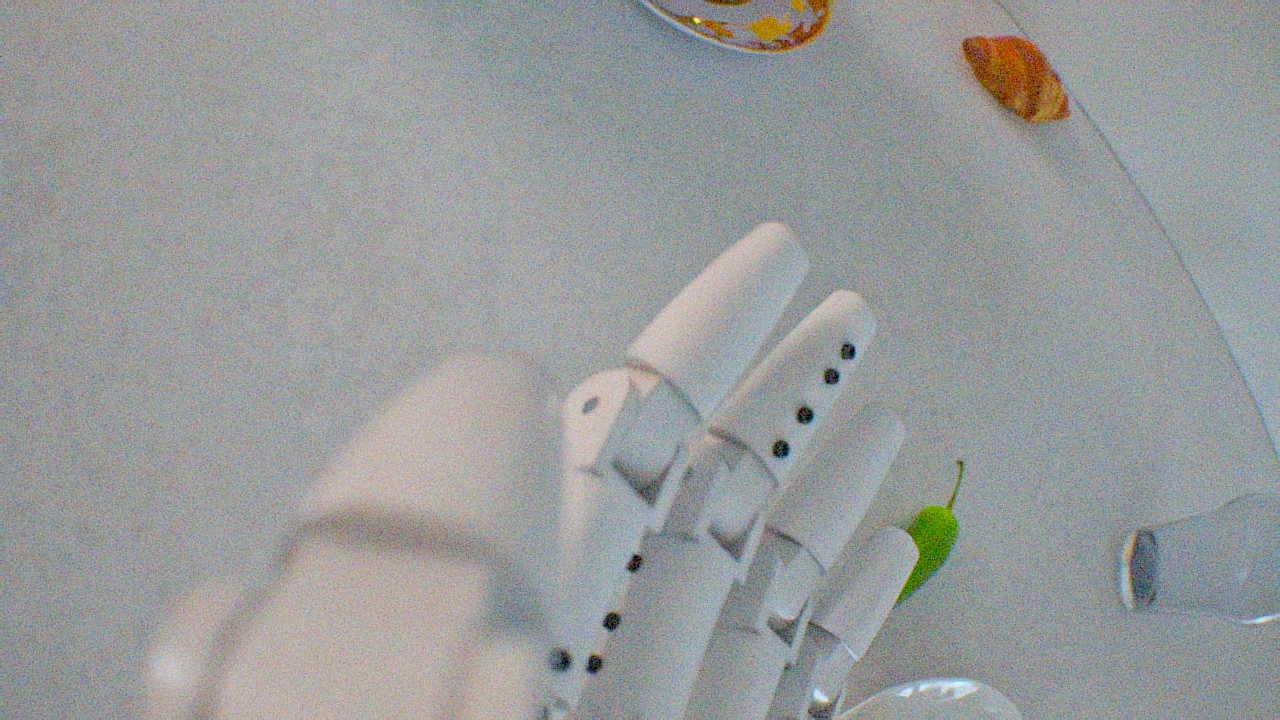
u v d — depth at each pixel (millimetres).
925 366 395
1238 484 602
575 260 314
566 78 329
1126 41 485
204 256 244
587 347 309
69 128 222
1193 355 583
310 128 271
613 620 97
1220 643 541
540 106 320
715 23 366
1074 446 452
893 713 337
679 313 101
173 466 227
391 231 280
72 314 216
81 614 199
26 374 203
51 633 191
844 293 121
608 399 96
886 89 430
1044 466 432
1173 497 518
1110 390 488
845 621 124
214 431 236
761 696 107
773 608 115
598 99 334
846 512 121
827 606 127
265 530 238
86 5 229
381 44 291
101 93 230
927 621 364
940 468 387
